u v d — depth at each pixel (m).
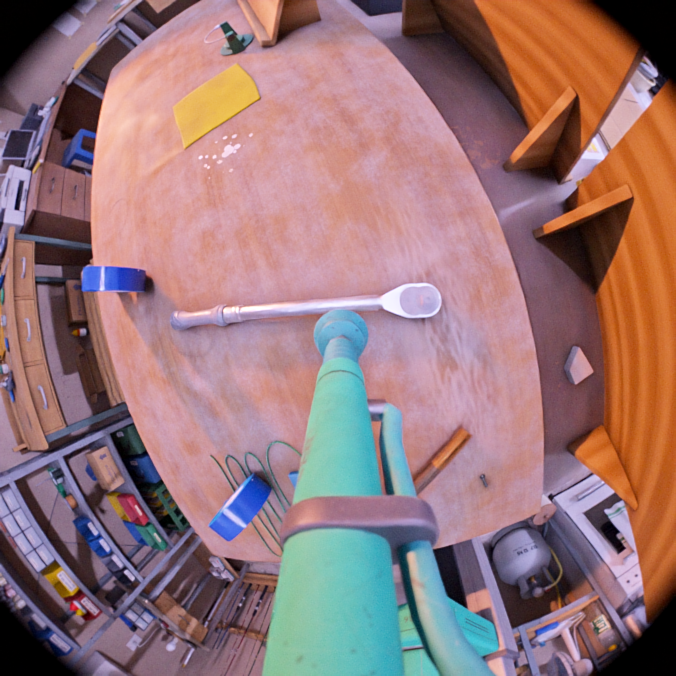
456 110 0.246
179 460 0.324
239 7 0.203
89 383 1.170
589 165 0.211
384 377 0.254
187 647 0.742
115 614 0.432
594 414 0.261
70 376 1.074
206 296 0.277
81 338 1.224
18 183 0.497
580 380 0.249
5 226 0.476
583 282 0.247
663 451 0.087
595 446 0.232
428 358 0.244
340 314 0.140
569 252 0.246
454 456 0.232
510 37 0.097
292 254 0.254
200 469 0.317
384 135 0.220
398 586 1.288
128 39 0.551
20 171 0.474
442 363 0.242
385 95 0.210
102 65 0.618
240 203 0.257
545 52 0.076
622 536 0.420
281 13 0.167
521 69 0.130
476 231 0.219
